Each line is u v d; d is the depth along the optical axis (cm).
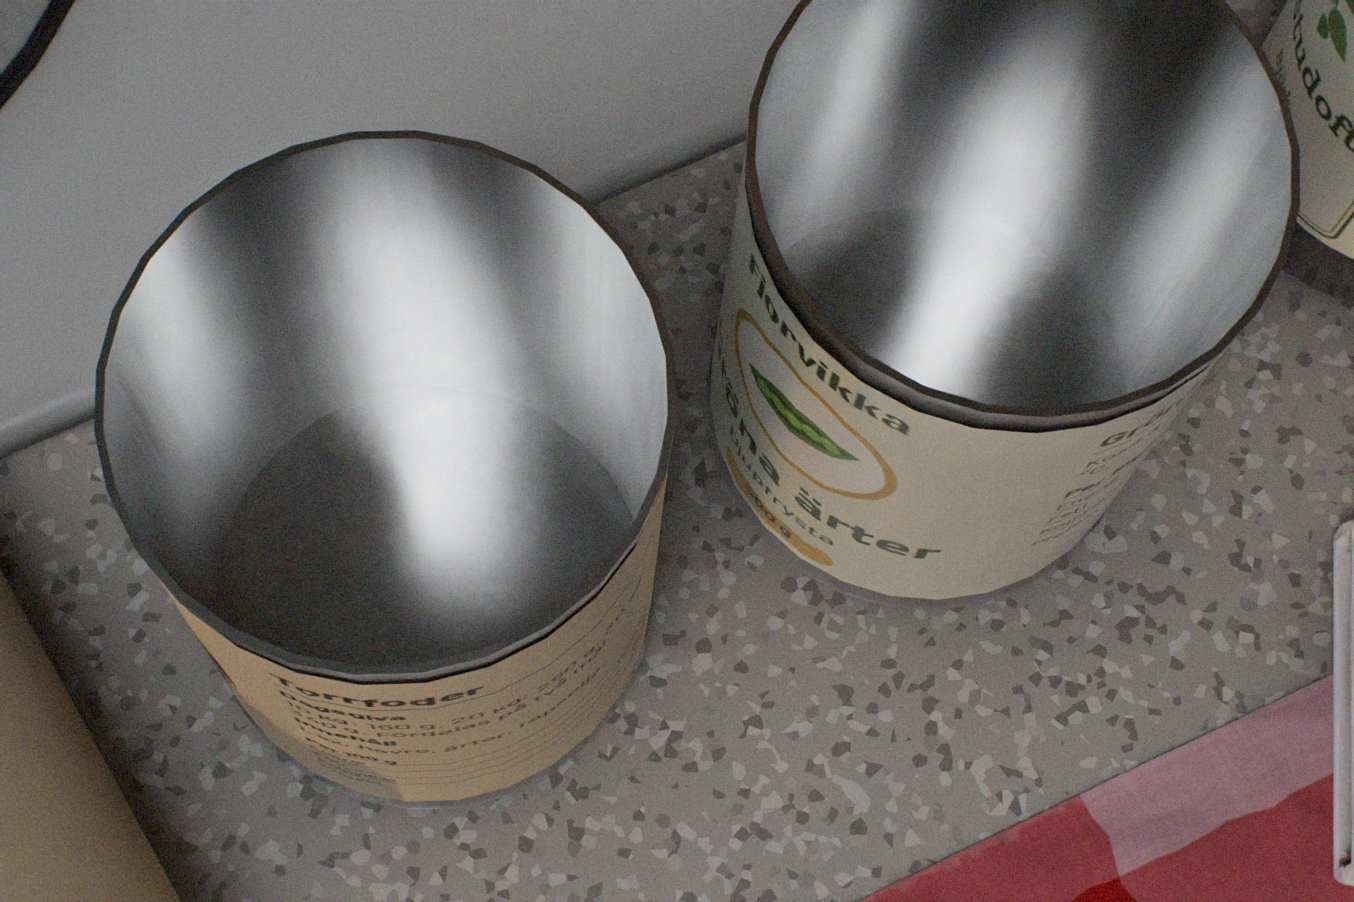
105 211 48.4
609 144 49.3
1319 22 38.0
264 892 39.6
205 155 48.9
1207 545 42.0
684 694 40.9
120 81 49.3
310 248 35.2
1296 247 43.7
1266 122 33.5
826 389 33.6
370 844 39.9
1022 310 42.8
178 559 36.6
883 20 35.8
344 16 49.9
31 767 36.1
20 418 47.1
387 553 41.0
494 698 32.9
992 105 39.2
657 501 31.9
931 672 41.1
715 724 40.7
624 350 35.0
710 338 42.8
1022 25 36.5
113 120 49.0
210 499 39.2
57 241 48.2
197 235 32.5
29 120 49.0
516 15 50.1
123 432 32.4
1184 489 42.3
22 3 48.2
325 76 49.5
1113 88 37.1
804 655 41.1
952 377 42.4
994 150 40.6
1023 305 42.8
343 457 41.5
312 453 41.5
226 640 31.2
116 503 30.6
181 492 37.0
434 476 41.5
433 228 35.2
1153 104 36.6
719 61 49.9
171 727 40.4
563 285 35.3
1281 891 40.1
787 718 40.8
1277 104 33.0
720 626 41.2
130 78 49.3
